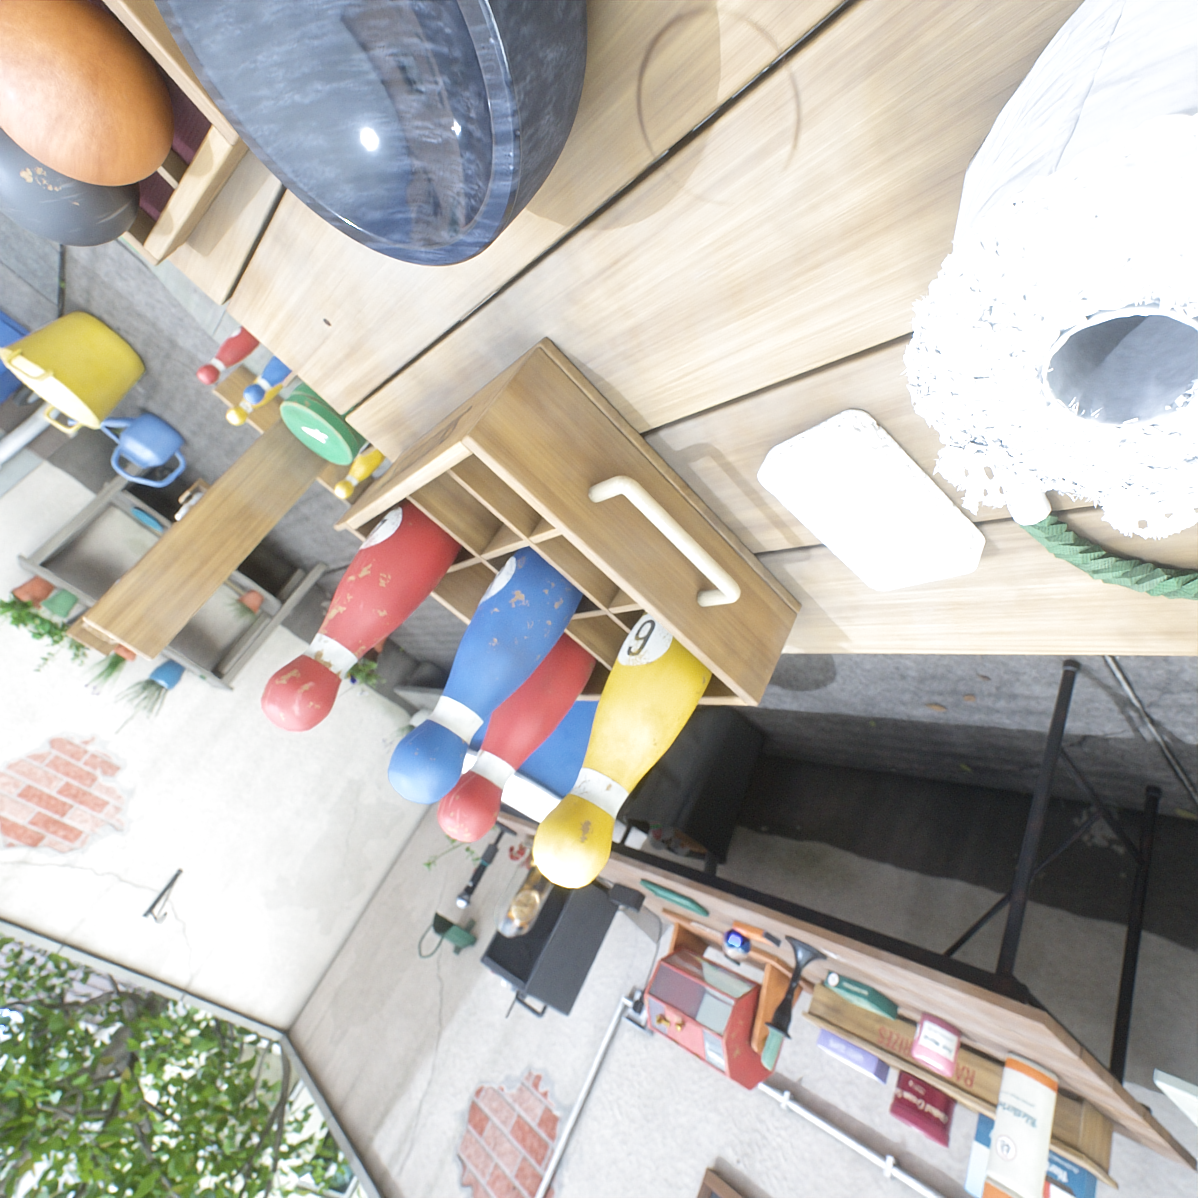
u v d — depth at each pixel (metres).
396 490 0.482
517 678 0.500
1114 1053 1.554
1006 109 0.229
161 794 3.693
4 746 3.352
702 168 0.295
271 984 3.938
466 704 0.482
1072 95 0.169
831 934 1.462
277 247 0.478
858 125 0.256
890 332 0.313
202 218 0.493
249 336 1.966
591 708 1.720
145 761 3.662
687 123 0.284
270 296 0.530
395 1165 2.875
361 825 4.280
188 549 0.724
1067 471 0.189
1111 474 0.182
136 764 3.639
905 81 0.240
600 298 0.377
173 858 3.706
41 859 3.404
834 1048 1.799
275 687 0.493
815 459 0.369
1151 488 0.182
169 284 2.137
